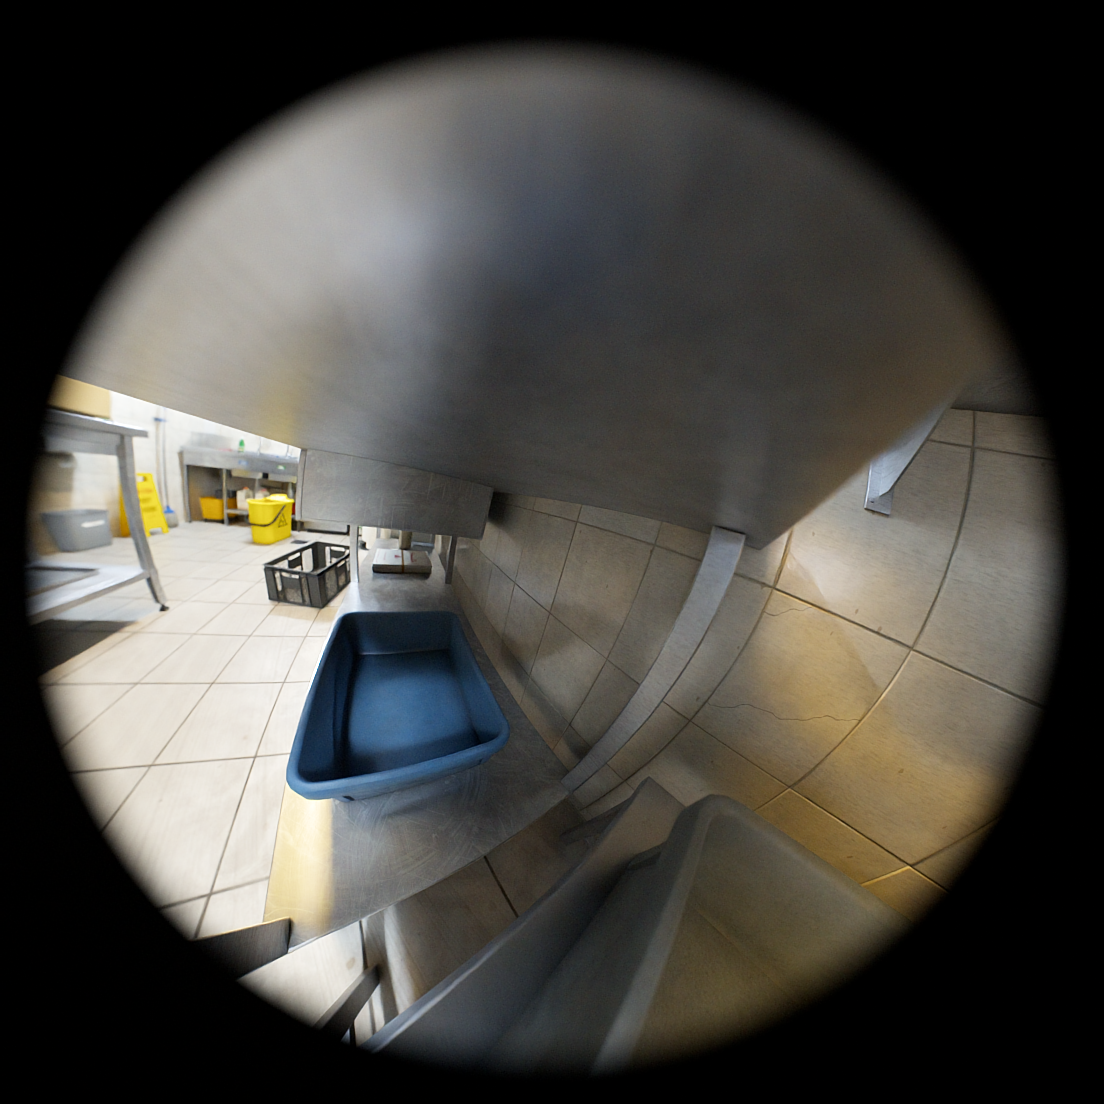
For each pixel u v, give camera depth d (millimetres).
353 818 114
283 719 248
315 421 102
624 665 340
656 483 133
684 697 245
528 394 67
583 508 449
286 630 510
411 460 315
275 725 218
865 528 80
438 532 554
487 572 848
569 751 415
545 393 64
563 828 297
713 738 192
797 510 61
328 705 225
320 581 741
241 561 613
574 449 121
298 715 291
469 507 589
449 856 123
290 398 56
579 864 88
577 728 406
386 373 53
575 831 241
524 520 642
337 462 315
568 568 476
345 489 350
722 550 172
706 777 175
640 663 316
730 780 147
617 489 196
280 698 288
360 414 96
